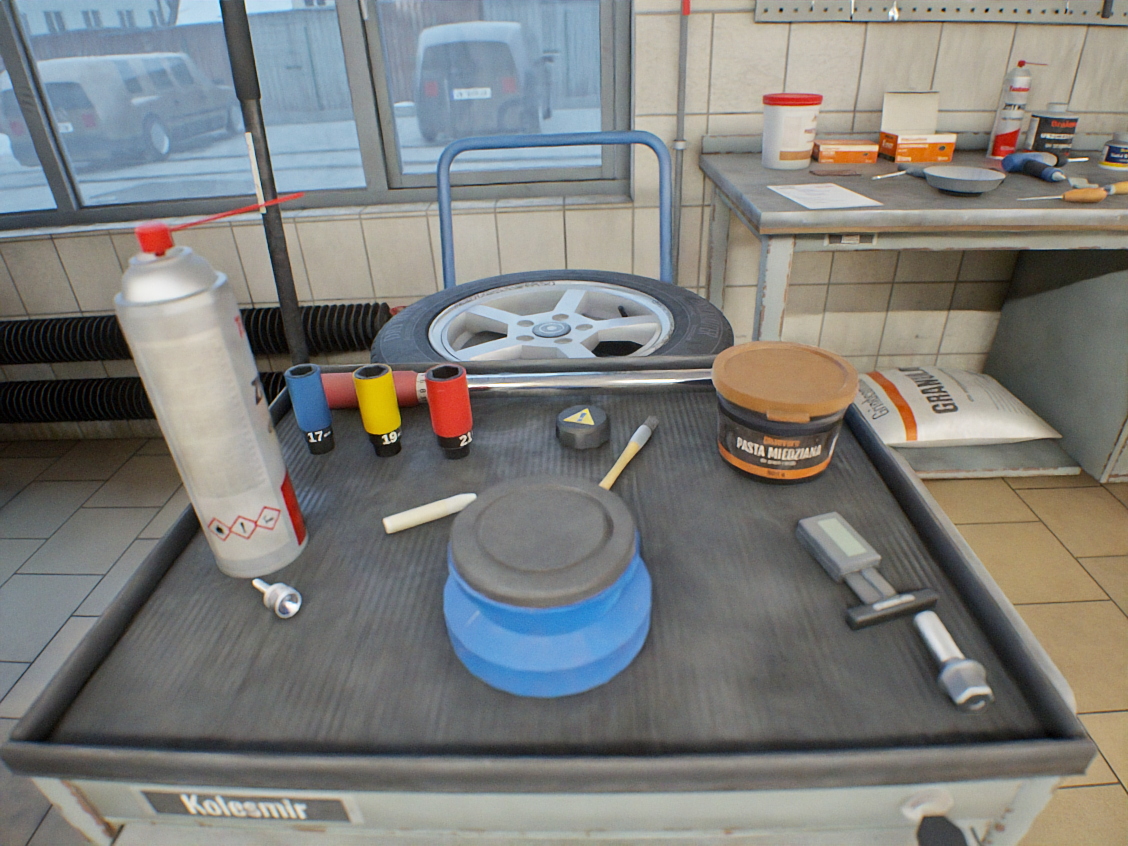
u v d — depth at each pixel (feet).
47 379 7.152
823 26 5.277
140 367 1.187
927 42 5.305
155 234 1.125
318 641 1.272
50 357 6.455
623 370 2.218
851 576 1.338
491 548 1.158
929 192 4.182
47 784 1.068
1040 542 5.390
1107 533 5.434
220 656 1.244
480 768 0.977
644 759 0.975
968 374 5.806
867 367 6.893
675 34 5.342
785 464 1.590
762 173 4.879
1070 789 3.578
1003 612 1.182
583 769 0.971
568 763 0.975
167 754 1.001
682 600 1.331
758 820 1.058
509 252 6.336
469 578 1.104
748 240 6.228
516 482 1.327
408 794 1.034
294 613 1.338
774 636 1.239
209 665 1.226
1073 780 3.622
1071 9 5.064
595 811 1.049
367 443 1.907
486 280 4.223
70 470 6.987
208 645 1.269
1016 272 5.906
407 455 1.843
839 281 6.415
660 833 1.091
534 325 3.720
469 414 1.764
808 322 6.646
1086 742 0.948
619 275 4.201
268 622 1.318
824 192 4.239
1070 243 3.993
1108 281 4.783
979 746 0.958
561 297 4.160
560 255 6.342
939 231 3.984
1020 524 5.602
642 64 5.466
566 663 1.114
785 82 5.512
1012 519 5.668
